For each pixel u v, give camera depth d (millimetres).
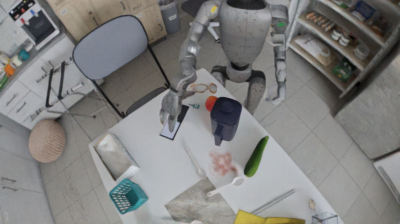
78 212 1334
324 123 1507
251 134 758
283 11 548
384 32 902
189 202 660
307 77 1742
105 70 940
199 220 628
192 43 651
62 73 1015
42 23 1039
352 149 1367
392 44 975
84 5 1176
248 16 564
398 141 885
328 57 1586
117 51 914
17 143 1291
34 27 1005
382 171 1154
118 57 943
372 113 1041
